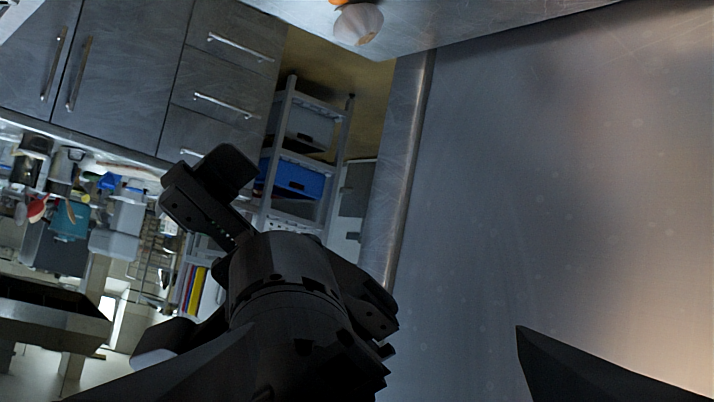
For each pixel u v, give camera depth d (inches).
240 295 11.36
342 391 9.41
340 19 24.77
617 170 19.92
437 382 23.48
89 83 79.90
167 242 348.74
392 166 28.89
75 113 78.97
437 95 27.55
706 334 16.71
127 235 202.59
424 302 25.03
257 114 86.72
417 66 29.31
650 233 18.58
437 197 25.95
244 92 88.63
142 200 118.99
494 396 21.38
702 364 16.60
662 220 18.40
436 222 25.63
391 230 27.82
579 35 22.40
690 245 17.60
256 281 11.18
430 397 23.56
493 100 24.86
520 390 20.65
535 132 22.84
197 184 13.01
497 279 22.51
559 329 20.10
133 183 98.86
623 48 20.86
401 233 27.67
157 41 83.88
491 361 21.83
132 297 457.29
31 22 77.46
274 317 9.82
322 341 9.08
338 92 131.87
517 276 21.87
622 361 18.27
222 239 13.58
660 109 19.31
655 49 19.95
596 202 20.21
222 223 13.18
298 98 125.48
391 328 13.34
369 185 174.94
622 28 21.09
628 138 19.90
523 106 23.59
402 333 25.55
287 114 123.62
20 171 93.53
